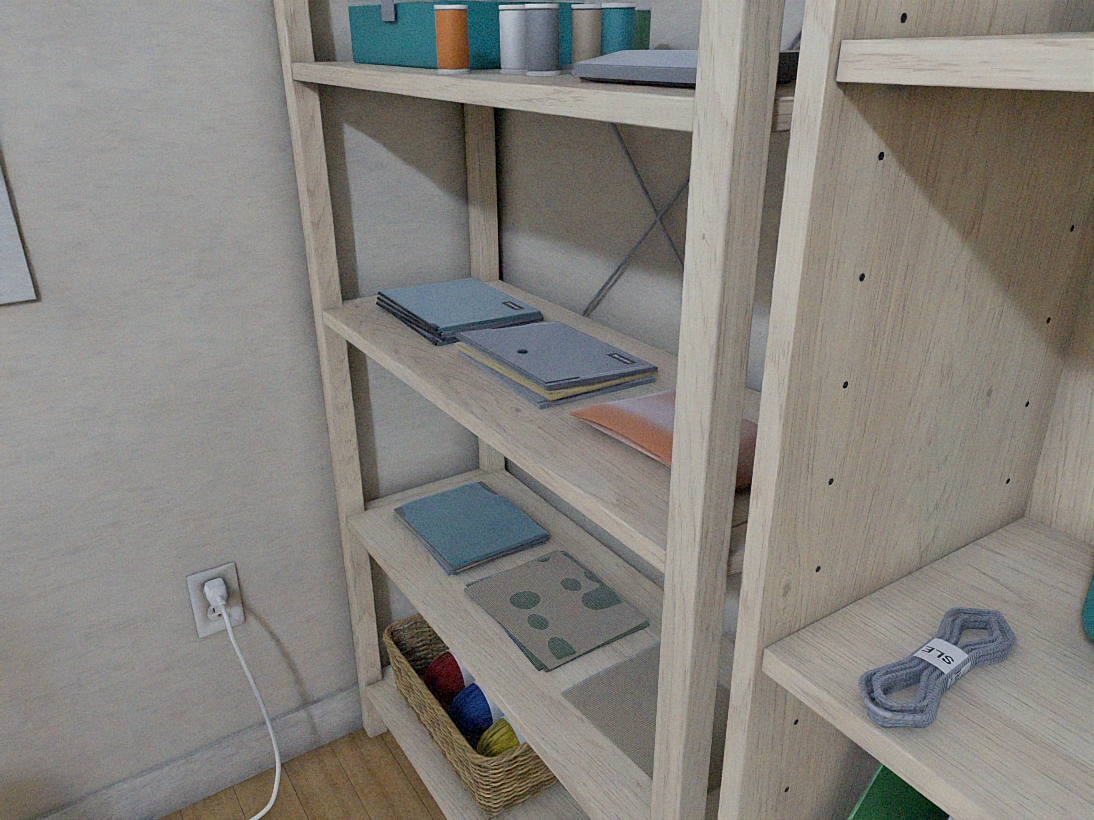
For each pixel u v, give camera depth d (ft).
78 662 4.044
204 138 3.569
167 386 3.829
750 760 1.922
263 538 4.349
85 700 4.128
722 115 1.605
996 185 1.679
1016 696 1.663
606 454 2.583
